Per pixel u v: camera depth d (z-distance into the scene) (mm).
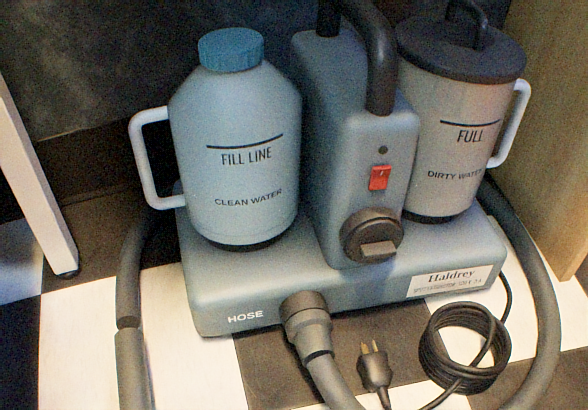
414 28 387
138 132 401
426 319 578
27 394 526
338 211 438
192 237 524
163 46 502
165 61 520
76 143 580
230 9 482
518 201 652
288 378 540
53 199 510
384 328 571
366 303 552
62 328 565
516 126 482
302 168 513
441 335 569
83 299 584
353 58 402
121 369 489
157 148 626
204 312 499
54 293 588
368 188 413
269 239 511
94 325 567
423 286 547
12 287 593
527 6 506
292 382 538
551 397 537
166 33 489
